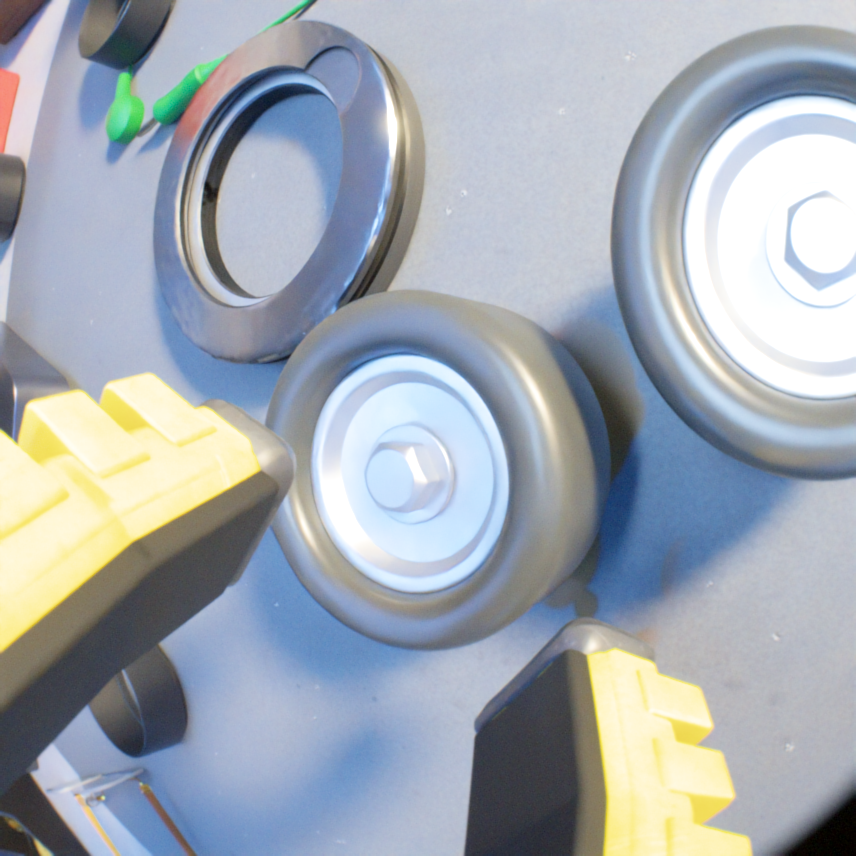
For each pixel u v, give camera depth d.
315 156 0.172
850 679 0.073
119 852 0.250
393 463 0.093
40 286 0.297
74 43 0.317
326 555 0.100
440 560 0.093
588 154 0.122
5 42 0.438
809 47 0.057
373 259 0.145
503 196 0.134
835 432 0.054
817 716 0.075
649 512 0.107
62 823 0.303
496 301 0.133
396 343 0.094
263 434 0.063
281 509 0.104
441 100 0.146
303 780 0.155
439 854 0.121
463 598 0.081
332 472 0.106
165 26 0.241
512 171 0.133
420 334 0.090
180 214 0.189
